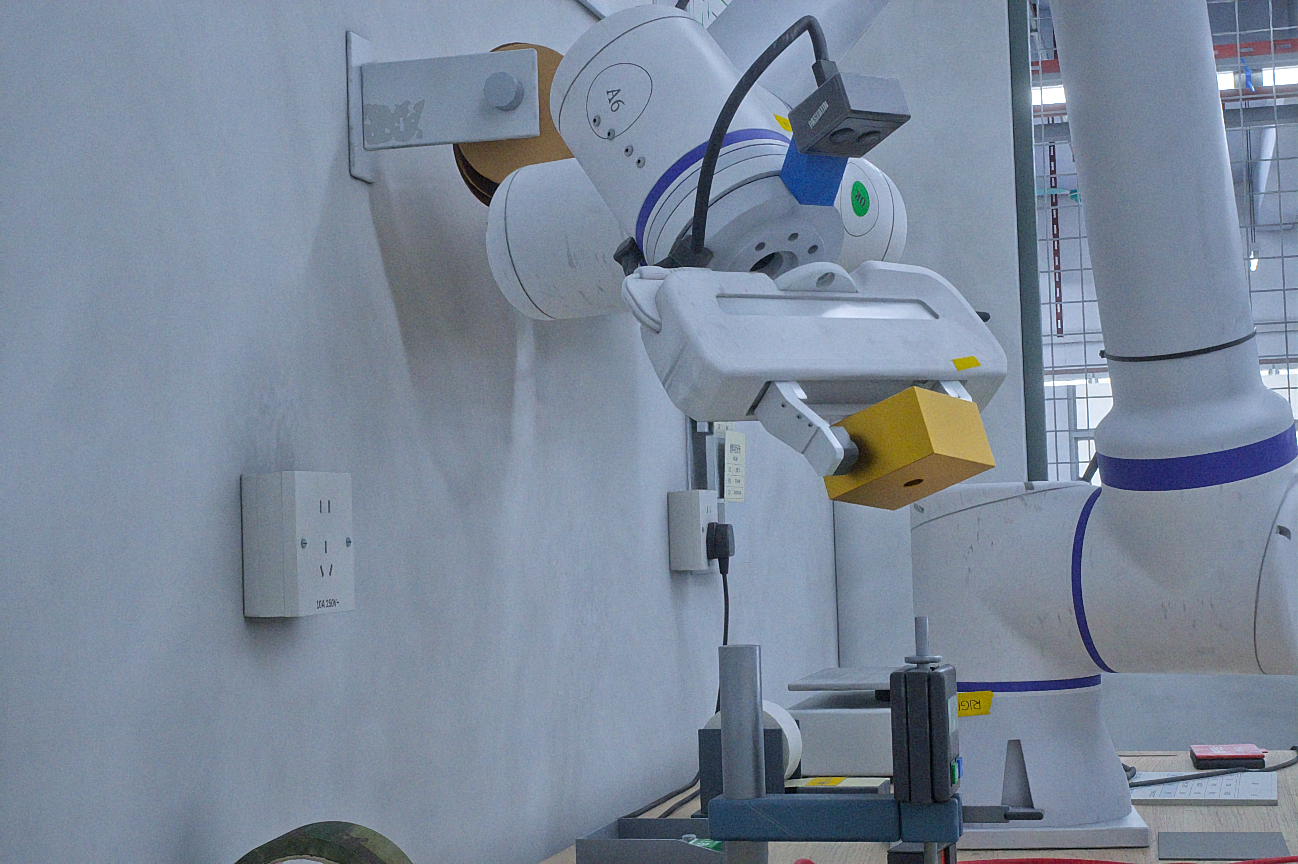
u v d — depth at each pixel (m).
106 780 1.085
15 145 1.027
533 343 1.828
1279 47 10.493
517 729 1.738
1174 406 1.643
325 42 1.409
